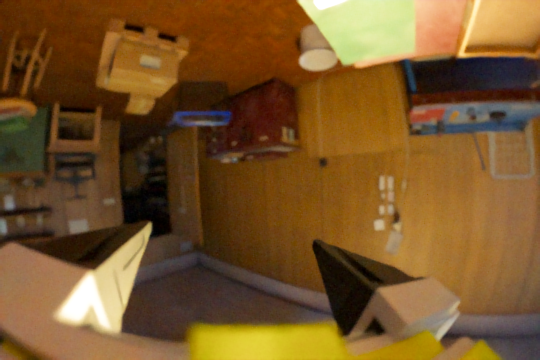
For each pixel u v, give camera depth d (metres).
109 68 1.076
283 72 1.907
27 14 0.383
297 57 1.616
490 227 1.108
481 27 0.207
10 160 1.115
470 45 0.281
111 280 0.058
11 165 1.129
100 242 0.065
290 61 1.688
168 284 3.023
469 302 1.175
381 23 0.318
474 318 1.098
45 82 1.099
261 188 2.760
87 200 2.363
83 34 0.811
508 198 0.988
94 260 0.059
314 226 2.292
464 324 1.159
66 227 2.069
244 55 1.558
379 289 0.065
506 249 0.980
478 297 1.118
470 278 1.204
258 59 1.639
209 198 3.539
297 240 2.447
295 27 1.194
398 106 1.591
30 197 1.618
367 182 1.886
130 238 0.077
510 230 0.965
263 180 2.730
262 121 2.107
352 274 0.082
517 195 0.923
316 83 2.079
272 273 2.731
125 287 0.069
